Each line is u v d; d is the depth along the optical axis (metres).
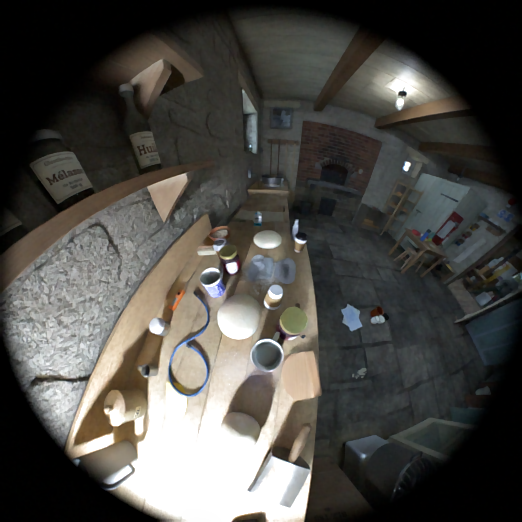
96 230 0.171
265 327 0.398
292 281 0.521
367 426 0.451
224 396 0.249
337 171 2.240
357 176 2.066
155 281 0.397
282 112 1.396
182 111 0.270
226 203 1.054
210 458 0.119
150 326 0.314
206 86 0.278
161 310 0.418
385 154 1.436
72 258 0.118
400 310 1.193
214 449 0.139
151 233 0.381
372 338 1.022
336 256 1.941
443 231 1.106
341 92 0.693
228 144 0.784
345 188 2.246
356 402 0.630
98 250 0.186
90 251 0.163
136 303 0.307
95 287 0.182
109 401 0.112
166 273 0.457
